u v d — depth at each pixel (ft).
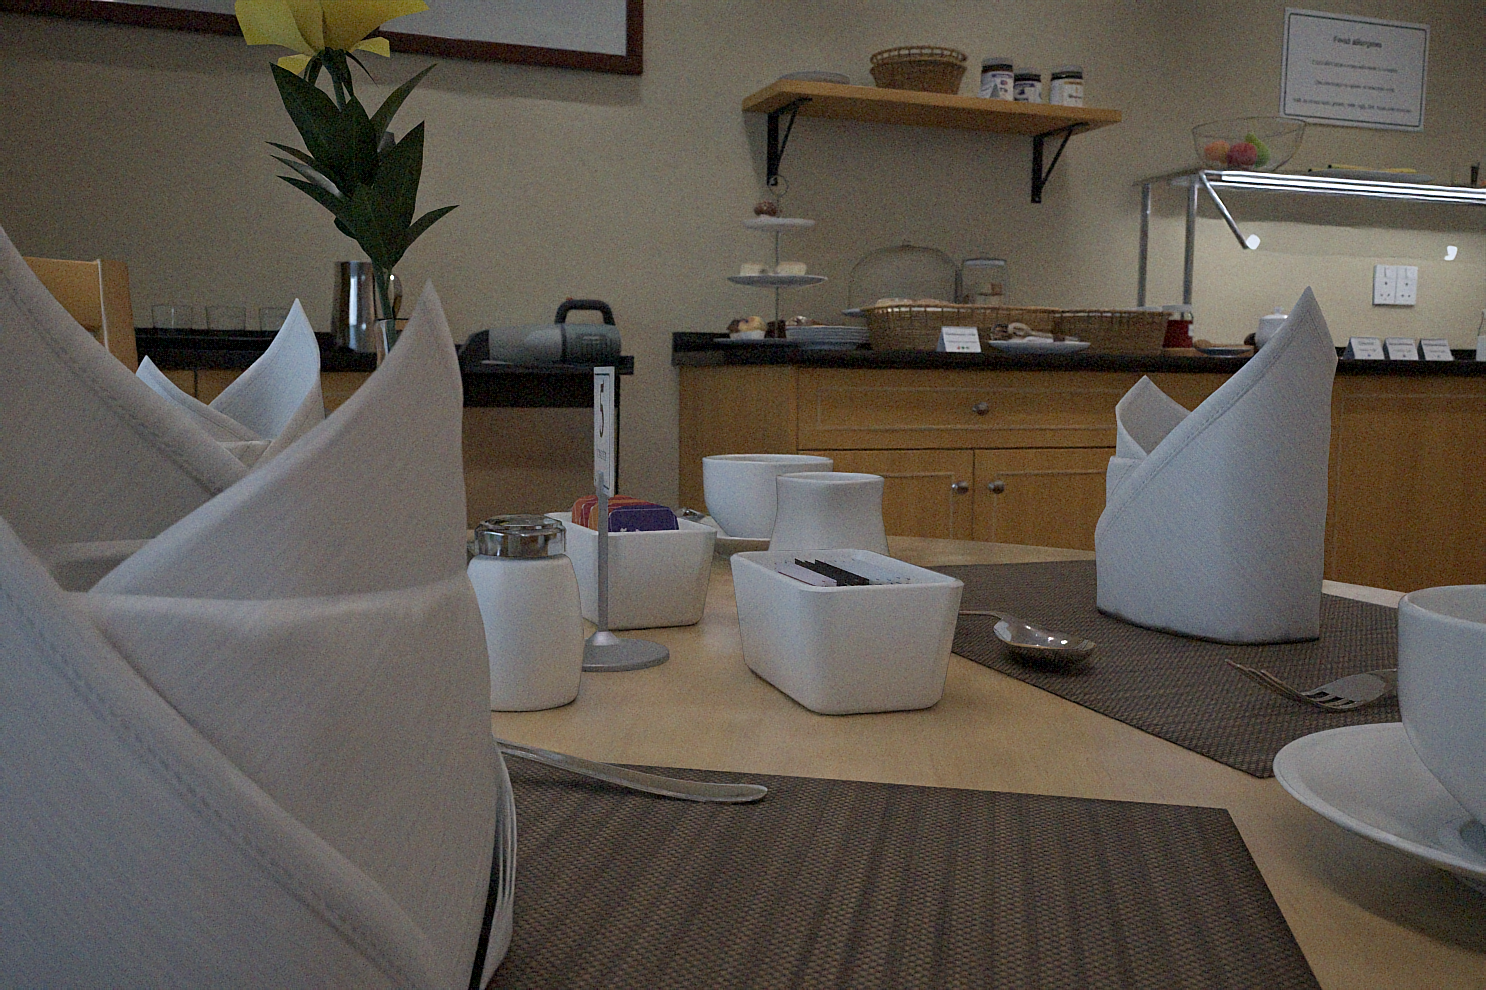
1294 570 2.075
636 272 10.131
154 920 0.773
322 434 0.775
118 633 0.772
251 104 9.084
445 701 0.837
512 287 9.810
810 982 0.906
